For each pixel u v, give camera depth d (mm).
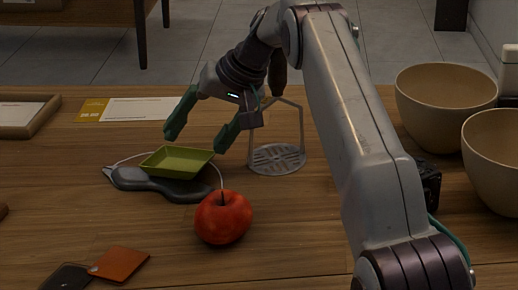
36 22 3060
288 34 648
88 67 3194
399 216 497
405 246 475
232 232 840
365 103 565
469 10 4277
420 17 4368
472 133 1027
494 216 976
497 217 975
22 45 3344
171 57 3396
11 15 3103
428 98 1201
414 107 1049
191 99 911
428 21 4313
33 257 801
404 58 3706
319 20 643
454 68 1201
